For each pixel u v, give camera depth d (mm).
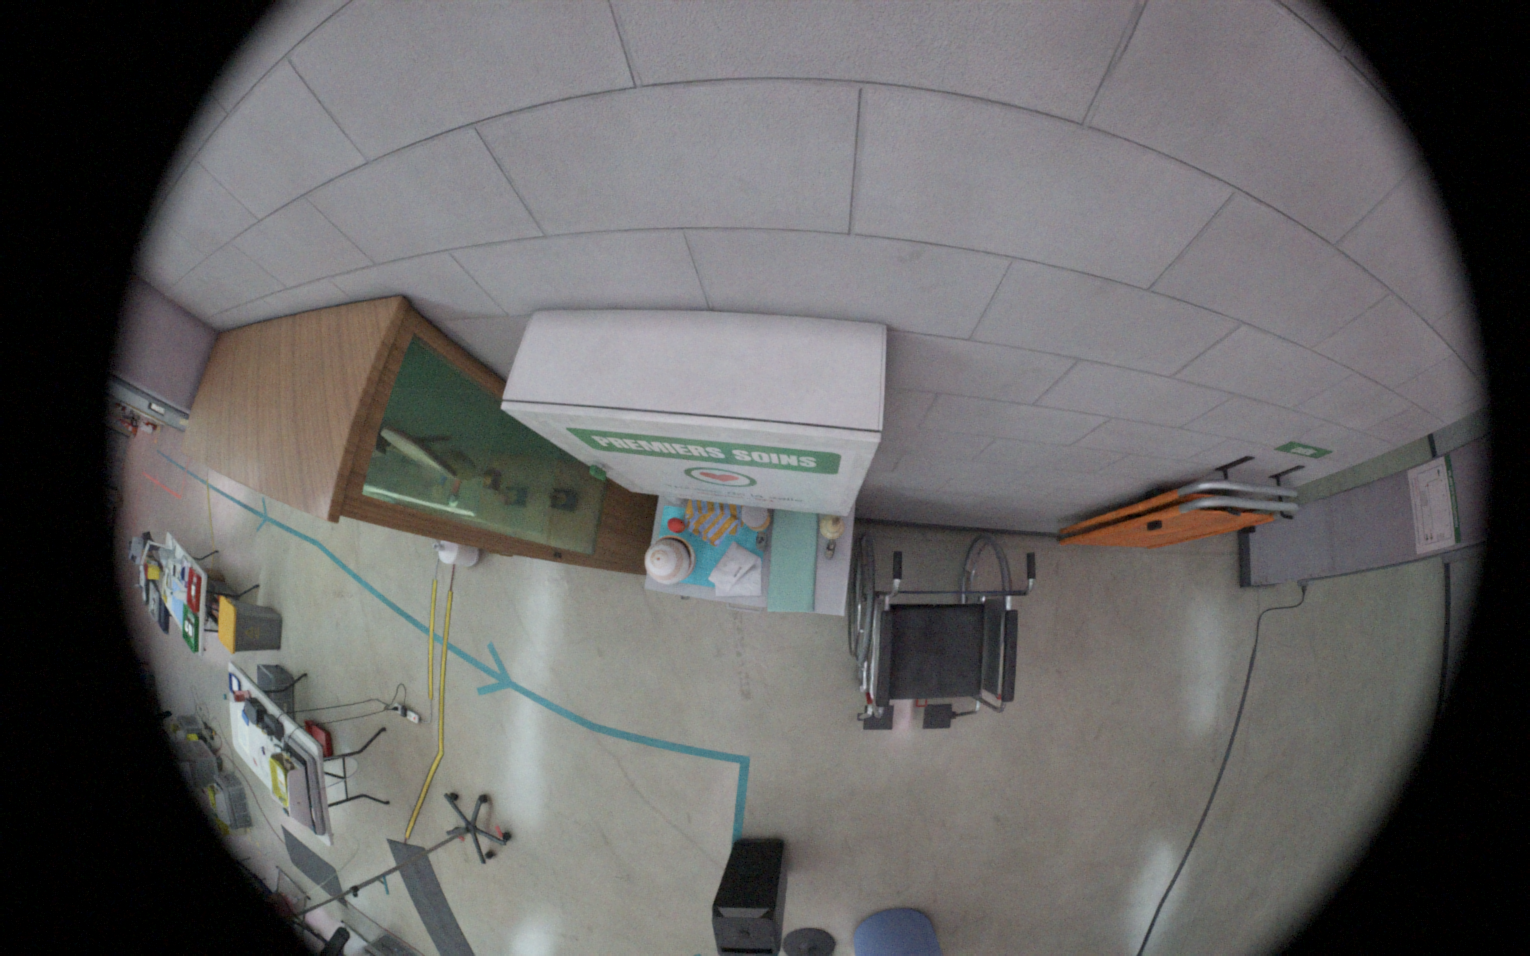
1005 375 764
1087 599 2222
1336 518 1422
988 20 228
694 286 627
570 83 306
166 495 2640
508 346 844
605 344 676
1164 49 195
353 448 570
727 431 649
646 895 1787
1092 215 392
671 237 527
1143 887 1595
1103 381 718
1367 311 317
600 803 1970
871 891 1790
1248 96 190
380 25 184
